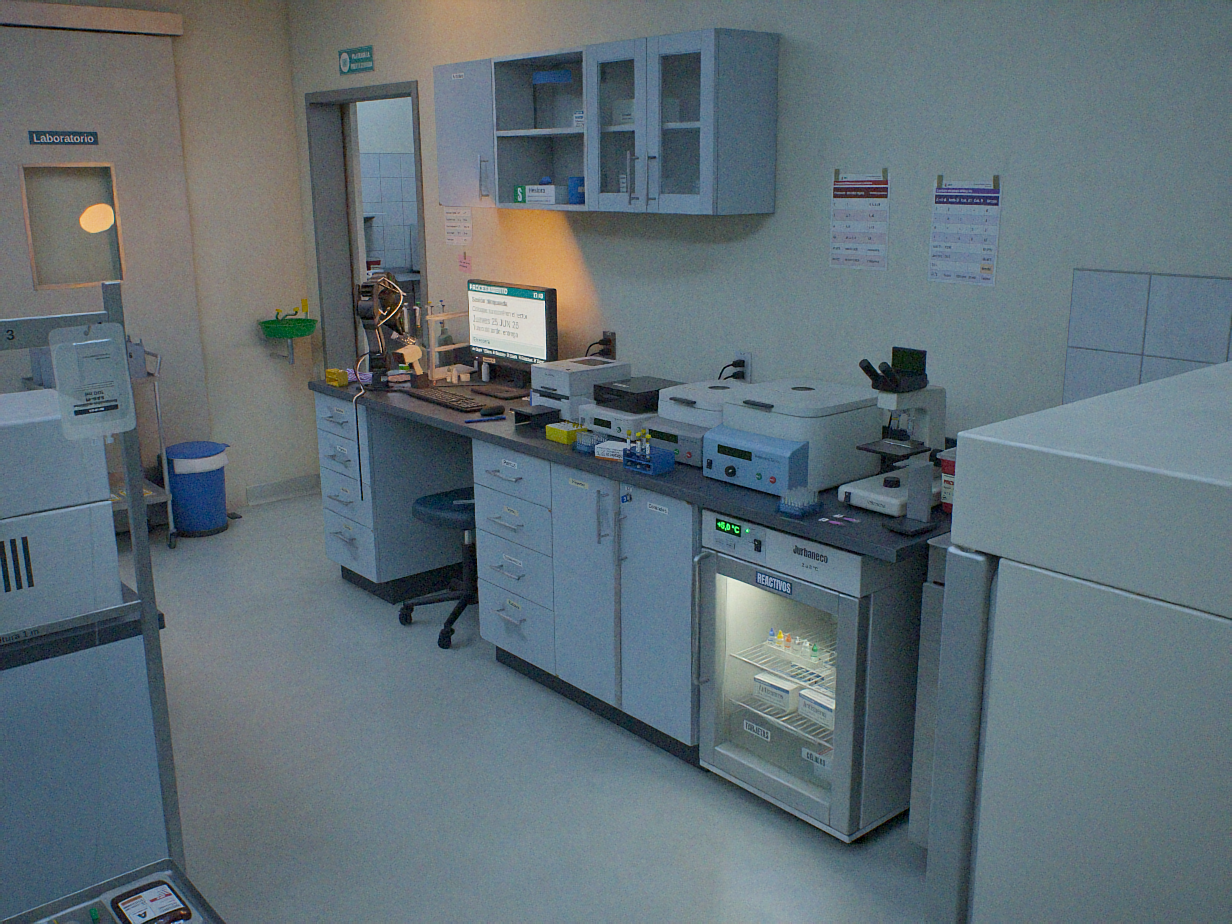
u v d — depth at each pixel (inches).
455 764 138.98
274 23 233.25
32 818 88.07
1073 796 41.25
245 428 244.71
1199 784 37.64
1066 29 113.37
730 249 152.28
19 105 203.59
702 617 129.48
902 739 121.61
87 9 207.00
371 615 185.80
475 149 173.30
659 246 162.50
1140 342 112.71
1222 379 52.20
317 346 248.83
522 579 154.70
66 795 89.45
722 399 134.65
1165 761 38.40
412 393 178.24
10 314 208.66
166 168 221.79
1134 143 110.21
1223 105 103.69
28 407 88.65
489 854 120.65
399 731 147.28
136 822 93.55
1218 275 106.41
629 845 122.02
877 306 135.93
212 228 232.55
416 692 158.24
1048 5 114.34
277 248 242.17
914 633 119.43
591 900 112.90
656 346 166.44
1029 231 119.84
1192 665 37.16
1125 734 39.33
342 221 241.93
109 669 89.86
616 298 171.38
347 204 243.34
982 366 126.65
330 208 239.66
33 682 86.31
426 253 209.31
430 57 197.93
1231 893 37.43
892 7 127.75
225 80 228.96
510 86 168.88
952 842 45.71
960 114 123.62
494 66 166.52
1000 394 125.54
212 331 236.34
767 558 120.44
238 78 230.55
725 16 146.29
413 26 200.32
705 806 129.33
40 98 205.54
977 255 124.78
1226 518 35.58
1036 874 42.98
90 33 208.91
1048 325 119.97
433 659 168.86
